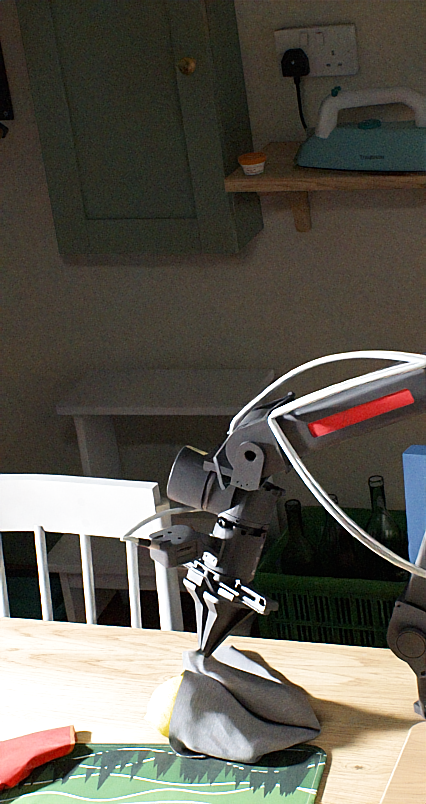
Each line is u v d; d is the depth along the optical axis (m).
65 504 2.631
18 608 4.165
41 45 3.707
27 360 4.199
